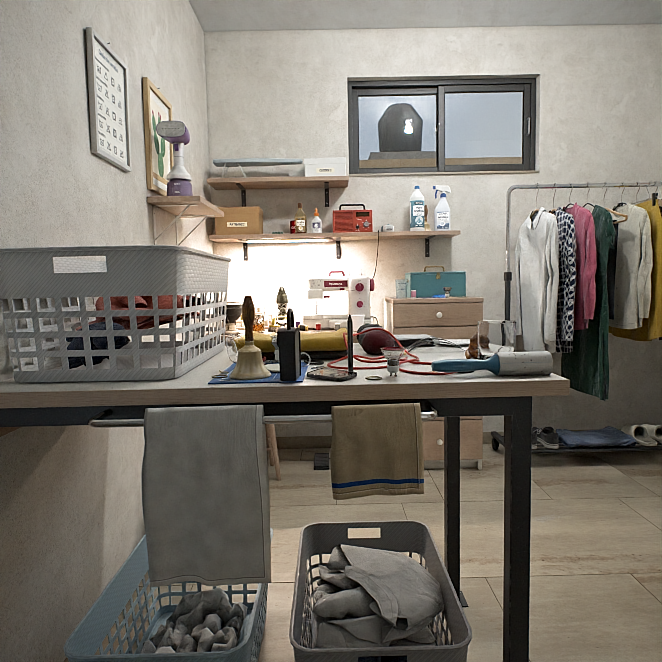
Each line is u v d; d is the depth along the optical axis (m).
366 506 2.290
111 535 1.555
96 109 1.471
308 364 1.122
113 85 1.612
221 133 2.957
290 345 0.943
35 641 1.150
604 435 2.803
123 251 0.963
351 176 2.985
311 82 2.937
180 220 2.360
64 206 1.319
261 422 0.875
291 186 2.924
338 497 0.868
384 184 2.991
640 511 2.184
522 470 0.992
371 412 0.882
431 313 2.616
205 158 2.878
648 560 1.803
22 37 1.151
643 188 3.008
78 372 1.003
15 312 0.981
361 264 3.030
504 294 3.054
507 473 1.012
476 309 2.616
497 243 3.028
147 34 1.971
